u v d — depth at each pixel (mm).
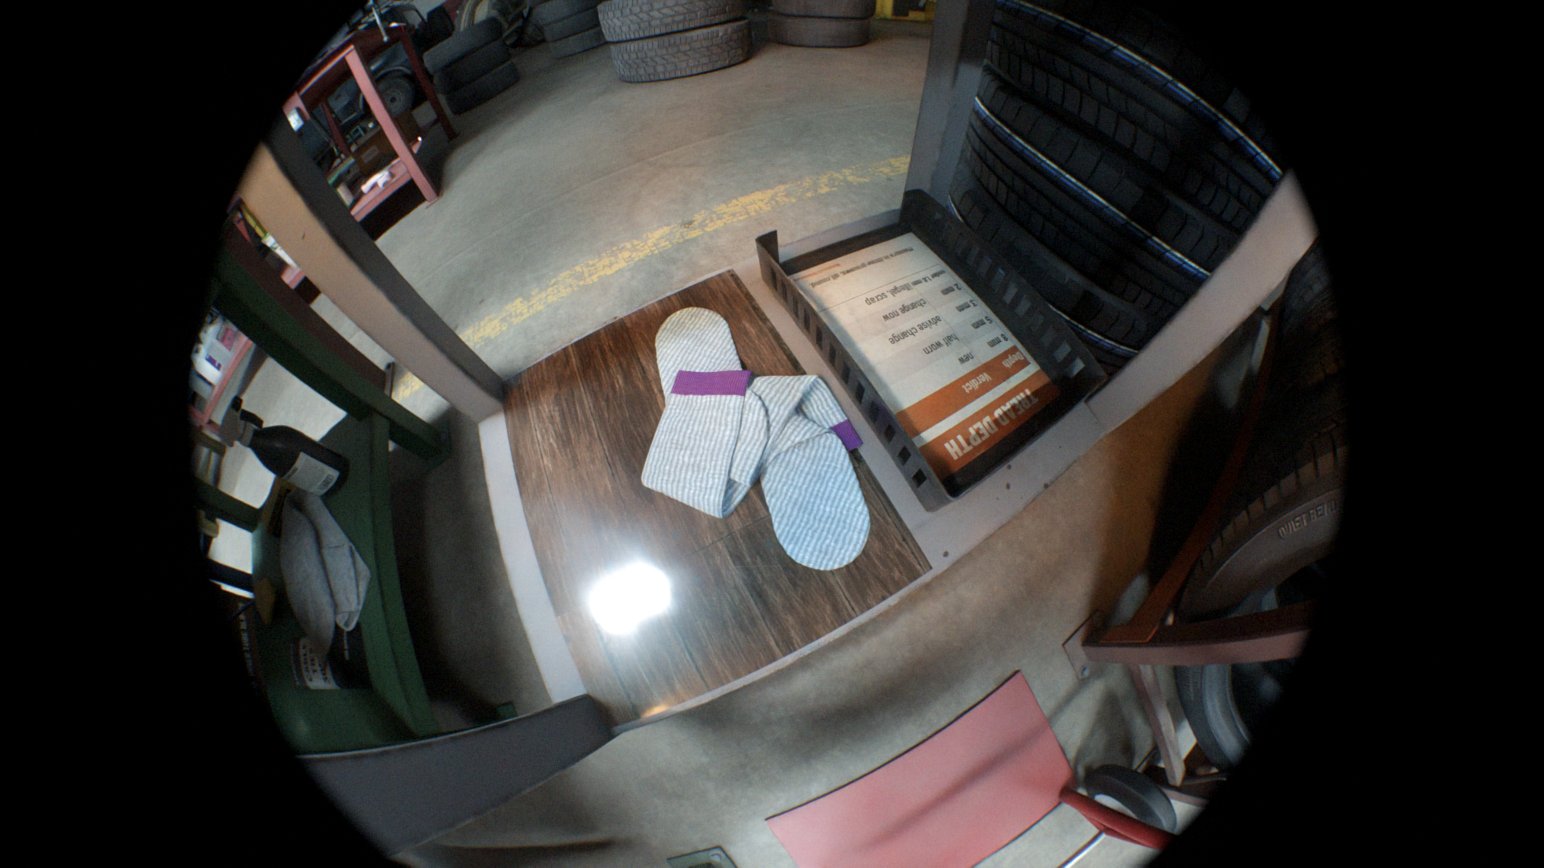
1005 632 457
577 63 1902
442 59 1362
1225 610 208
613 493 374
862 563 336
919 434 381
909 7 2045
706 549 349
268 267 307
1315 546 97
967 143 549
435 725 285
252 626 278
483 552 539
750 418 376
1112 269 404
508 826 326
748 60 1457
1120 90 222
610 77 1537
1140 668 309
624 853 329
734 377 391
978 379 405
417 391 691
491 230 928
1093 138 314
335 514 369
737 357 427
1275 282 118
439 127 1829
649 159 999
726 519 360
